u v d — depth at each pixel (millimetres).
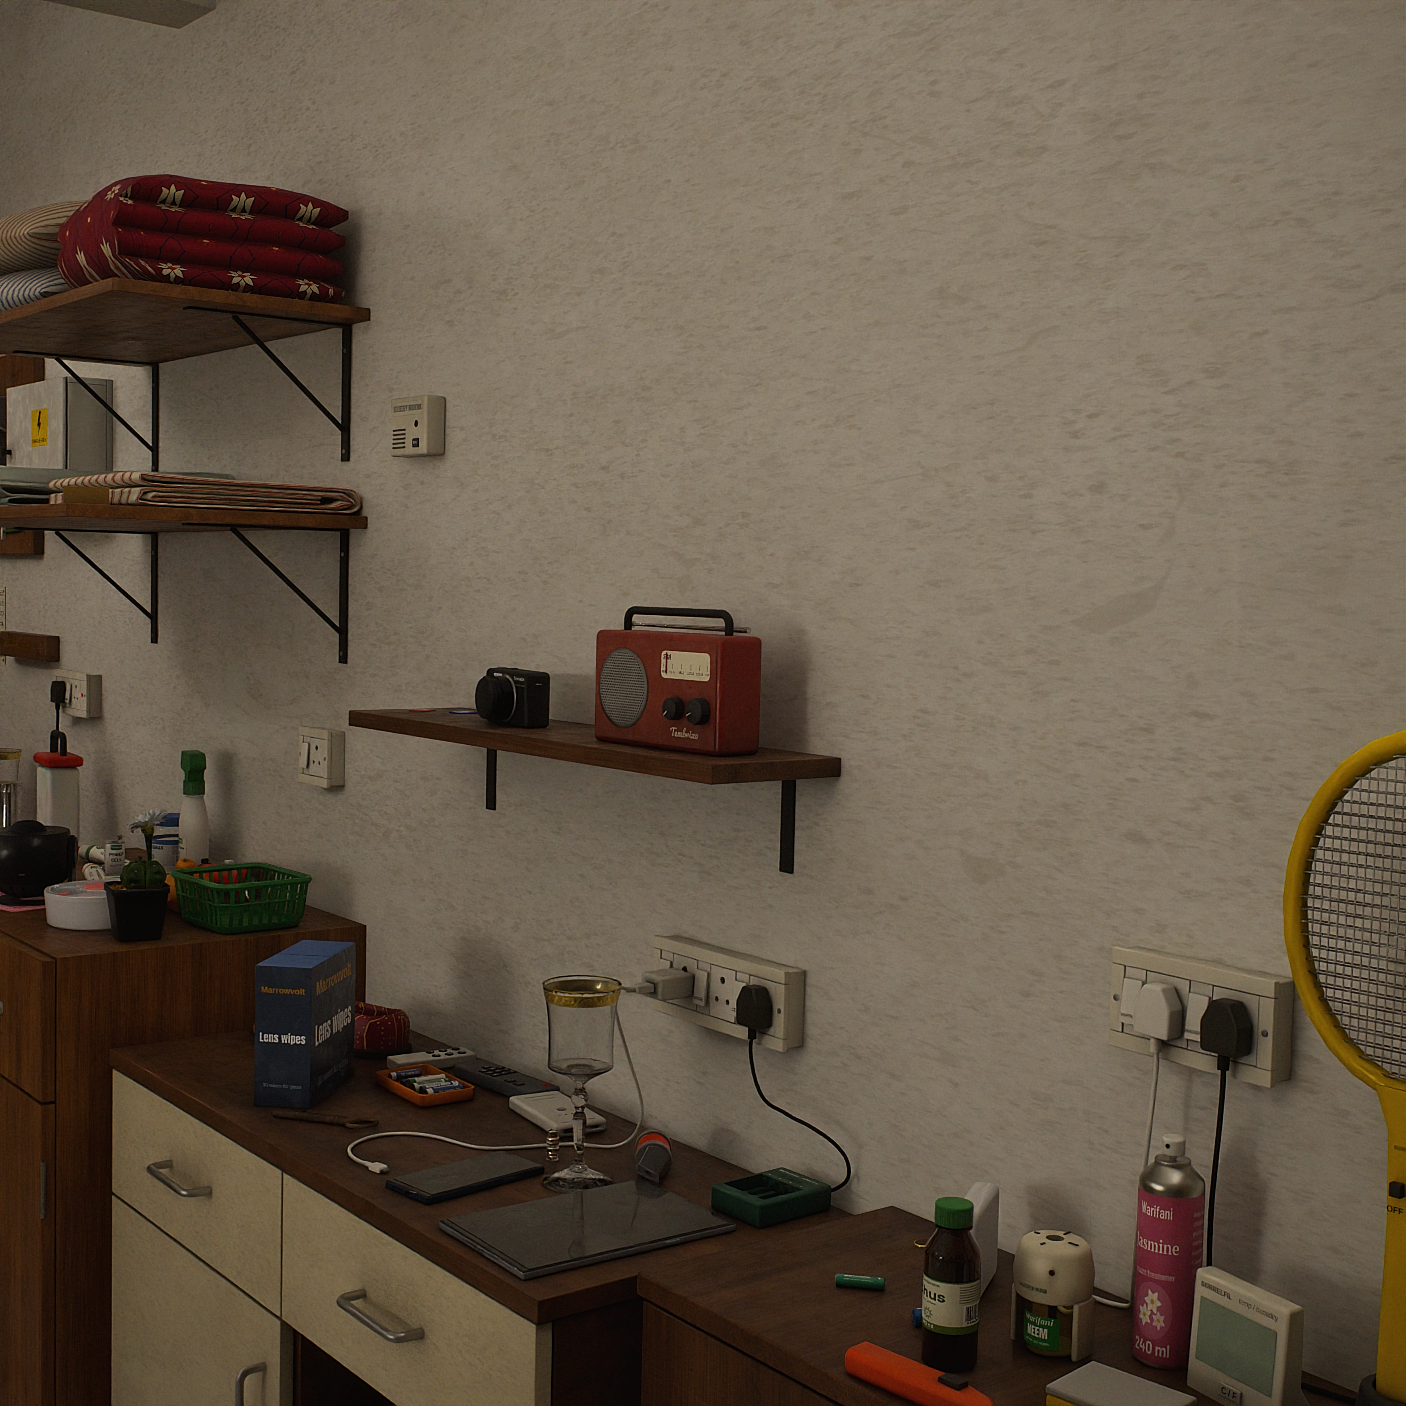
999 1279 1655
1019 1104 1715
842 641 1894
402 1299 1832
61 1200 2469
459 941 2514
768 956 1997
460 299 2478
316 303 2623
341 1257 1935
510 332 2381
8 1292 2572
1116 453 1611
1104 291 1617
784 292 1955
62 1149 2466
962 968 1769
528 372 2350
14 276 2913
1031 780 1695
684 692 1903
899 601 1827
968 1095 1766
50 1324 2472
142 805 3410
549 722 2267
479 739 2134
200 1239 2229
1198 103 1536
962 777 1764
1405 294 1392
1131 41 1589
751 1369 1535
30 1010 2474
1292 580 1474
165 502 2556
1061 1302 1472
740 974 1989
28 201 3840
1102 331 1620
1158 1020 1523
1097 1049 1641
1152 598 1583
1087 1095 1651
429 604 2560
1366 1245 1434
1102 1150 1638
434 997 2571
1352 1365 1445
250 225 2579
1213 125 1524
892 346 1828
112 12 3116
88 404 3457
